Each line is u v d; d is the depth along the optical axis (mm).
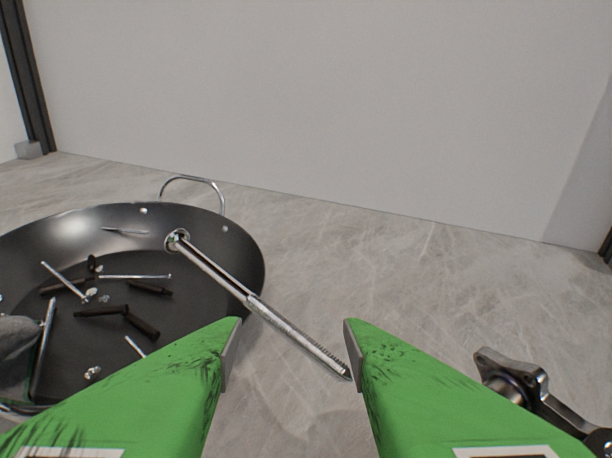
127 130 838
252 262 494
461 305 520
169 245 161
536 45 563
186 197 749
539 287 571
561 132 607
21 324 342
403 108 659
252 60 692
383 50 625
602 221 652
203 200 743
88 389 83
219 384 102
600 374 426
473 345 454
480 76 603
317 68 667
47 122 878
